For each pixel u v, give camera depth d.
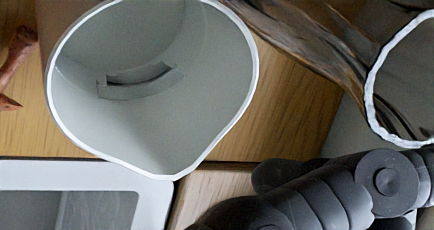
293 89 0.470
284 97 0.471
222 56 0.340
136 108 0.367
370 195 0.172
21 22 0.379
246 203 0.162
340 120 0.488
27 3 0.374
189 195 0.482
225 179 0.485
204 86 0.349
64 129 0.290
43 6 0.325
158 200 0.488
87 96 0.352
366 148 0.456
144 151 0.336
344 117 0.483
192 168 0.326
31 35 0.376
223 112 0.326
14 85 0.400
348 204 0.168
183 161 0.330
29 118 0.416
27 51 0.372
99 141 0.313
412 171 0.179
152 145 0.342
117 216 0.534
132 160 0.319
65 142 0.434
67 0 0.292
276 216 0.160
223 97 0.331
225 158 0.486
